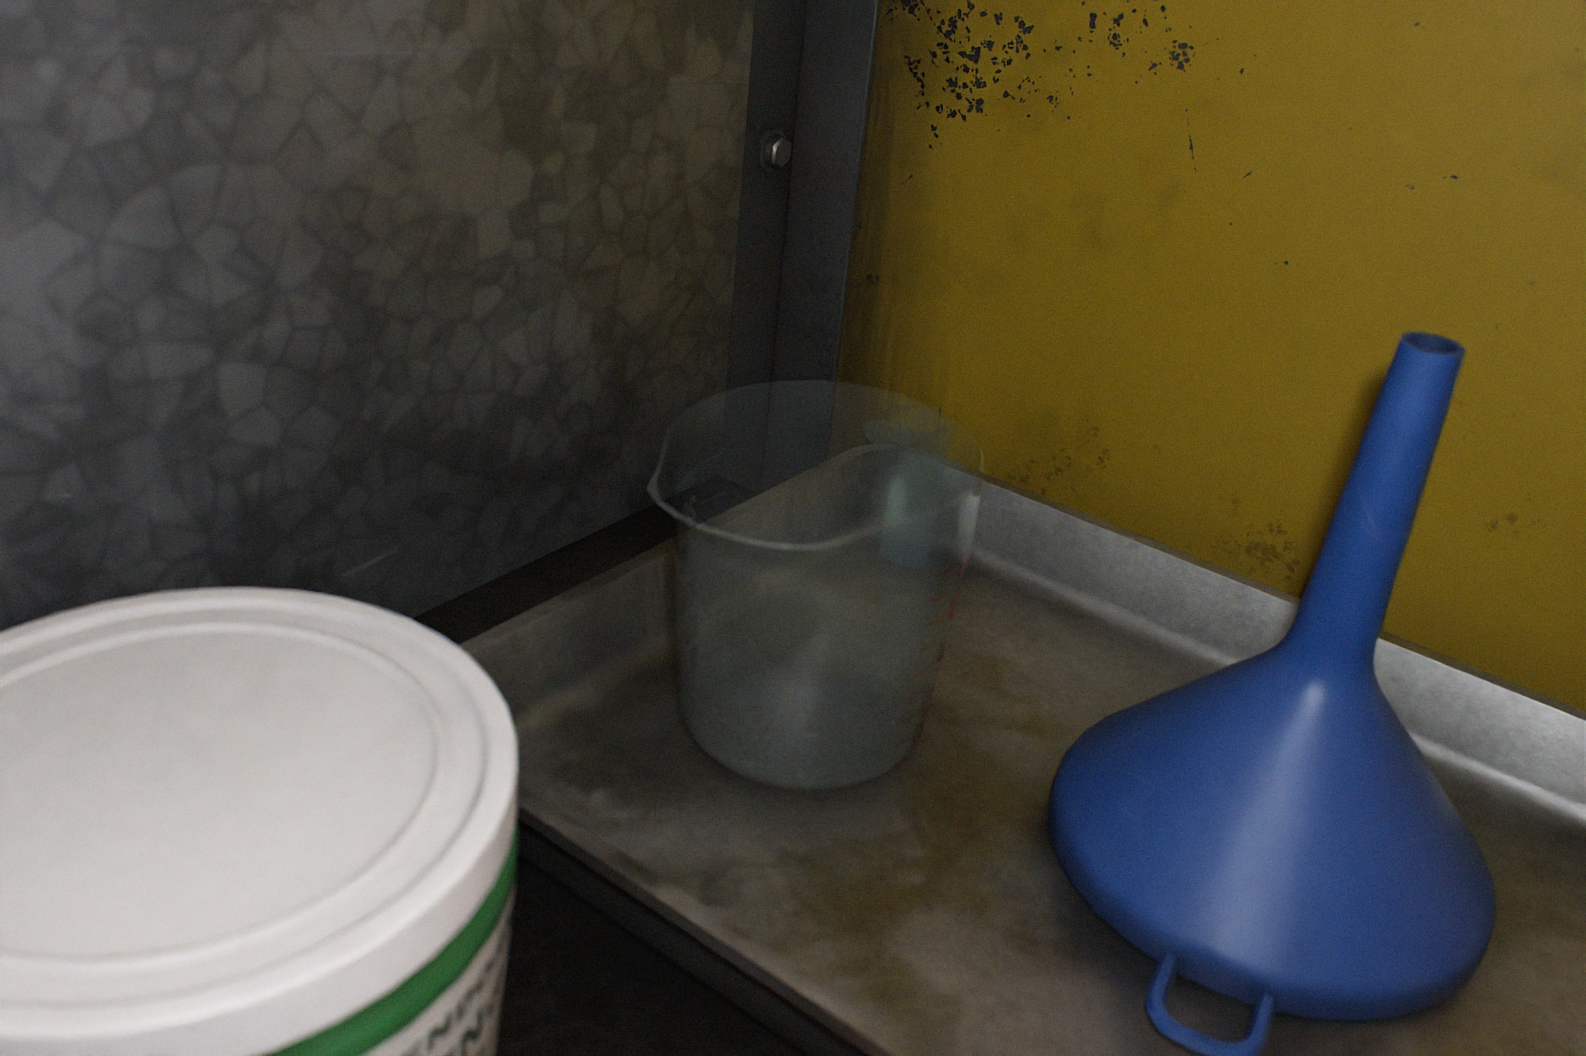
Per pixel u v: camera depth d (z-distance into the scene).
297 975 0.188
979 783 0.374
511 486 0.434
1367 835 0.312
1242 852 0.314
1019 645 0.437
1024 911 0.333
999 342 0.498
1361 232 0.409
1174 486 0.475
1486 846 0.371
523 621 0.371
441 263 0.378
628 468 0.478
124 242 0.304
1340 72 0.398
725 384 0.506
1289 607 0.419
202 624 0.259
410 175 0.359
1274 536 0.459
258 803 0.219
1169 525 0.481
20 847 0.206
